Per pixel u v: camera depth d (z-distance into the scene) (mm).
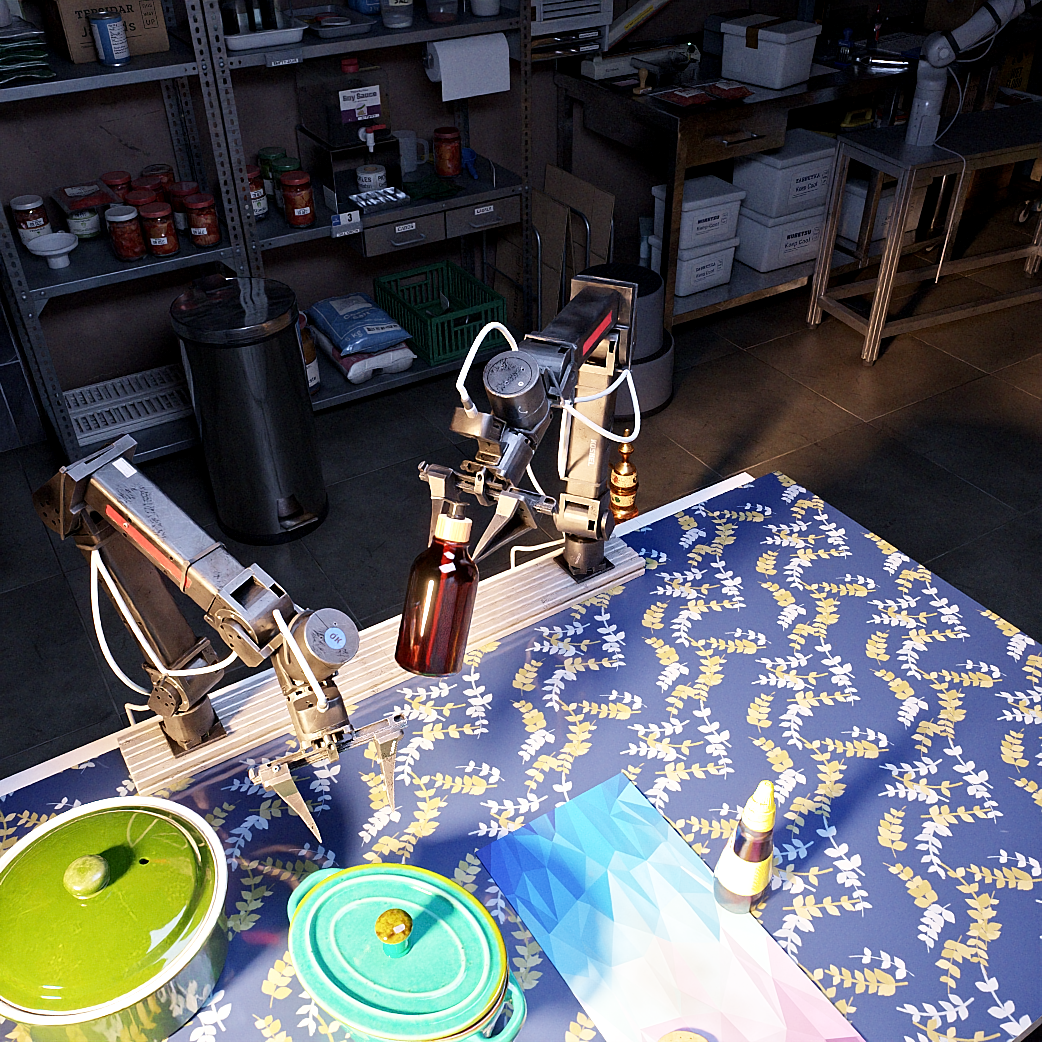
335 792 1299
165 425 3144
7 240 2534
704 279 3654
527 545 2843
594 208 3536
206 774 1325
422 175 3299
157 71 2517
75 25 2502
